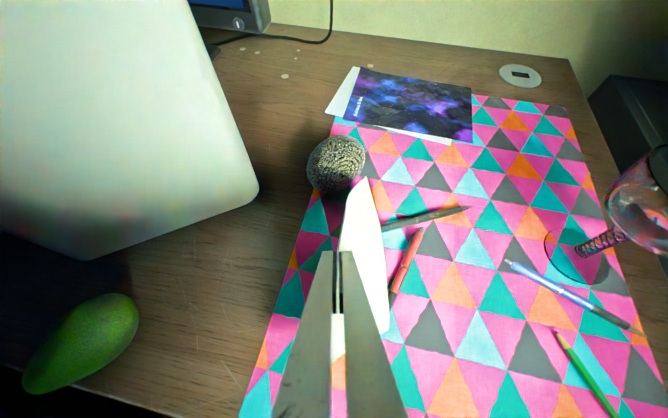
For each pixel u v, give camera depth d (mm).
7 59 144
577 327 273
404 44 571
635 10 470
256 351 259
